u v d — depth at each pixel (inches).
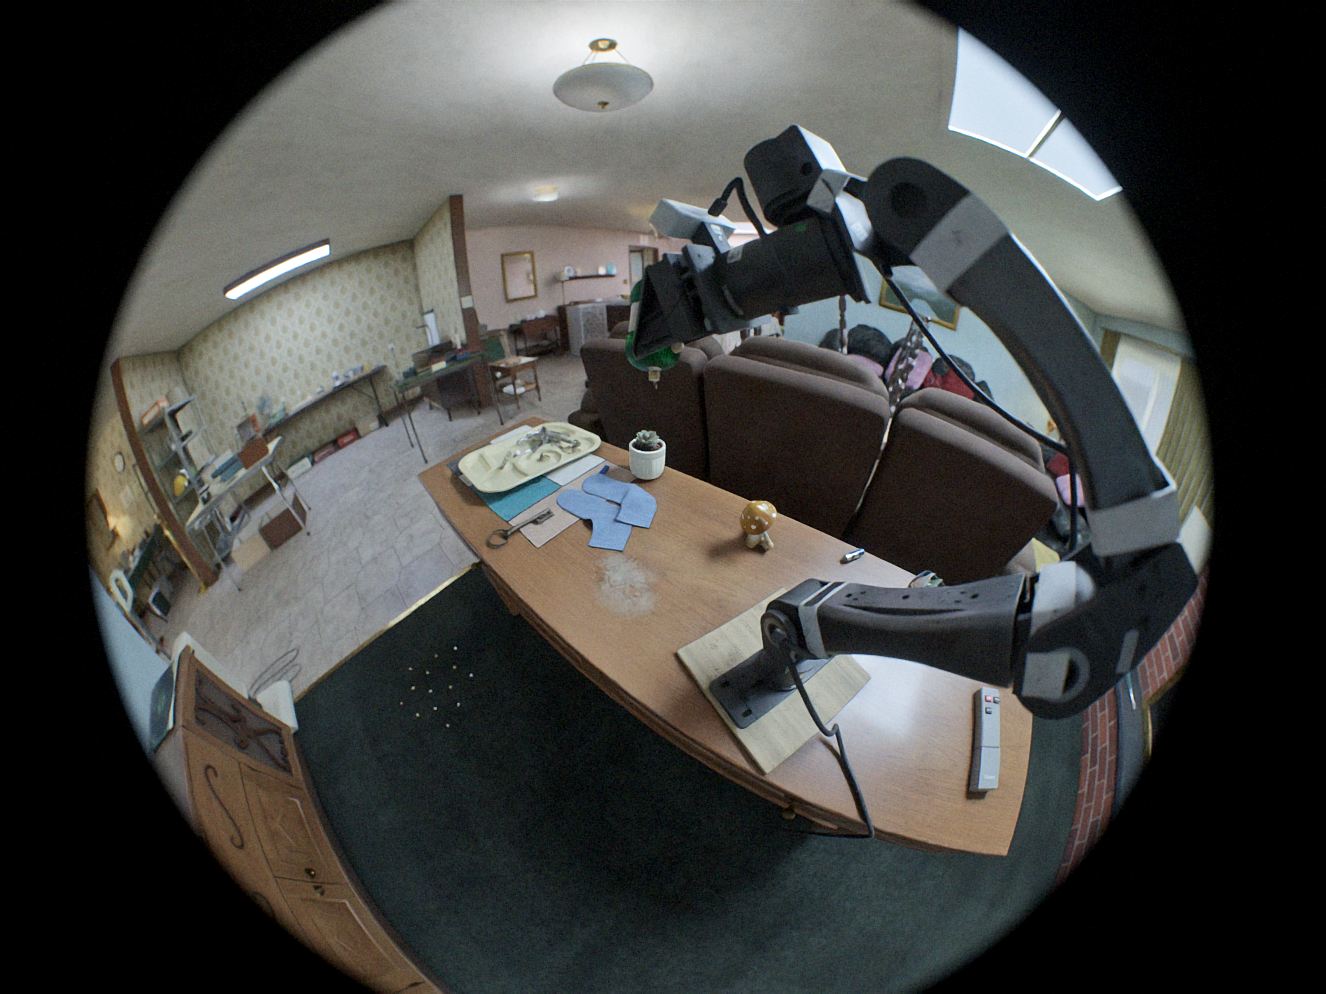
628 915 14.41
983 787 5.33
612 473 29.73
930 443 21.76
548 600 18.79
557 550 22.18
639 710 17.91
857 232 4.83
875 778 8.92
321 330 88.26
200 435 41.97
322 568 53.63
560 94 20.39
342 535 63.69
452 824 21.26
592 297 218.52
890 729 10.74
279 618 39.16
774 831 22.48
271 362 70.64
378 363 123.22
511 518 24.91
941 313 92.43
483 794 25.91
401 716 32.19
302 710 26.00
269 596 42.92
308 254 48.91
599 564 21.15
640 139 54.41
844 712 12.19
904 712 11.24
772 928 10.83
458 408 132.45
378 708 32.07
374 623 44.63
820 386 27.47
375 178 34.31
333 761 21.77
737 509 25.32
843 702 12.36
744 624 16.82
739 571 20.34
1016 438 17.54
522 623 48.30
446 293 103.39
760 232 6.52
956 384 89.68
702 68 20.56
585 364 46.39
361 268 89.95
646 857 21.24
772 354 32.77
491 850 19.65
